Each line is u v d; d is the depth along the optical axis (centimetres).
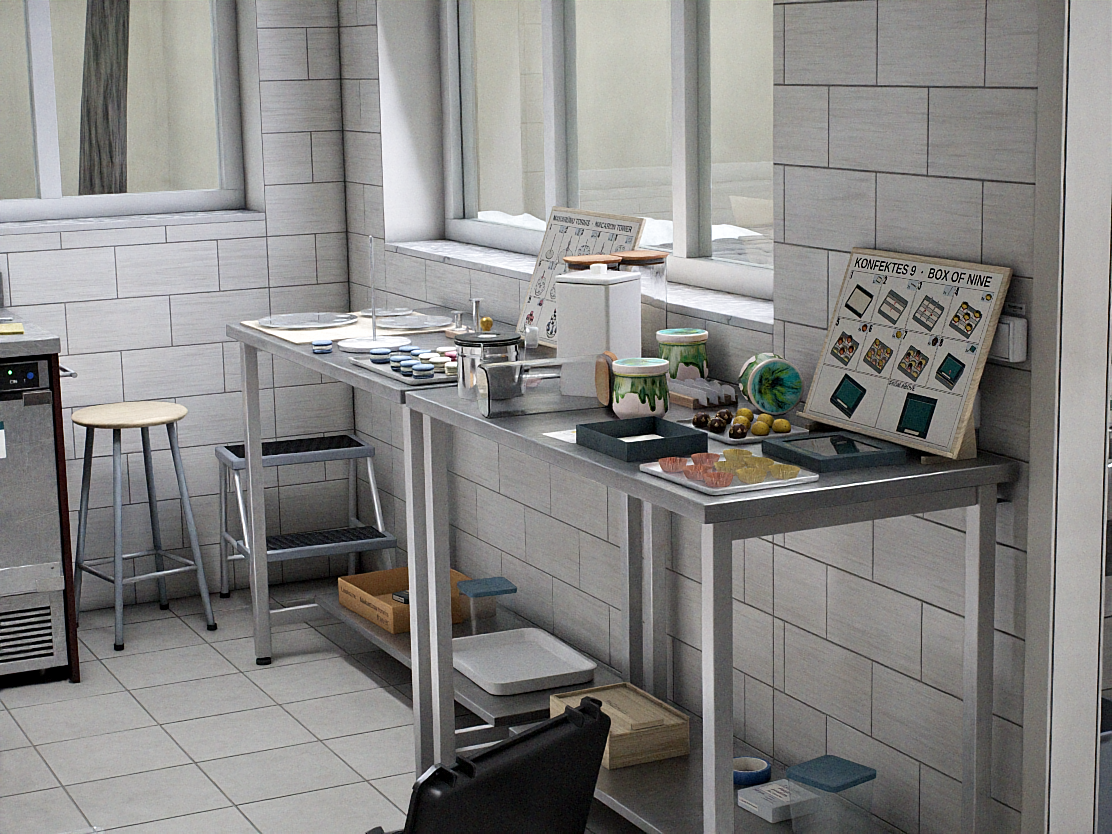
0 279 555.3
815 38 368.9
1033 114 316.7
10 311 559.4
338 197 597.0
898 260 348.3
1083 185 313.7
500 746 334.2
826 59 366.4
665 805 381.4
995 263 328.8
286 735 472.9
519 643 485.7
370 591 529.6
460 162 573.7
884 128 352.5
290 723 481.4
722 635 309.4
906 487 317.9
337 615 519.6
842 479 316.7
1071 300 316.1
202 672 522.5
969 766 337.4
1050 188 313.7
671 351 404.6
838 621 381.3
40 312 563.1
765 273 427.9
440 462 406.4
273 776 446.3
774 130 384.3
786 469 319.3
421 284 551.5
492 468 520.5
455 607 504.3
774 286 389.8
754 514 305.9
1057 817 331.8
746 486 309.2
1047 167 313.9
